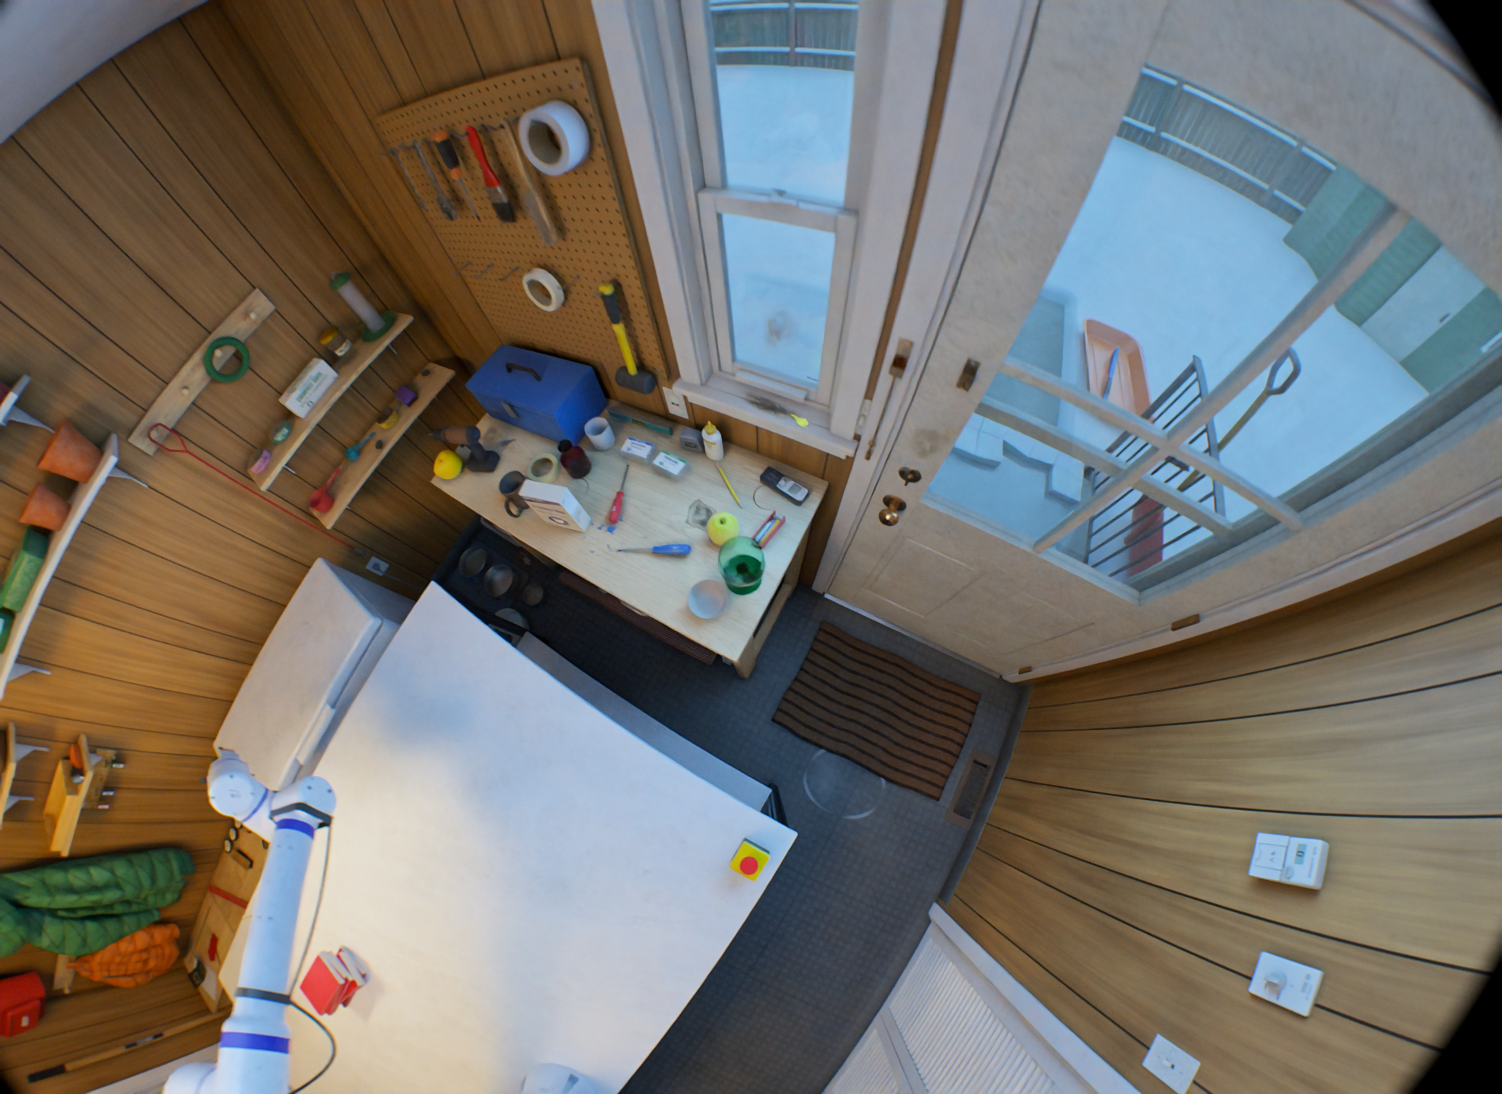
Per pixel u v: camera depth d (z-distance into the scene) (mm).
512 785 972
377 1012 687
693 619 1042
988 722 1607
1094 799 898
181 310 706
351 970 712
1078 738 1110
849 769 1613
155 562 849
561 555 1154
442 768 1000
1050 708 1354
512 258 918
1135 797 758
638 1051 661
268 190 762
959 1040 746
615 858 880
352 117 654
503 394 1211
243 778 577
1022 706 1560
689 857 870
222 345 830
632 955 774
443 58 479
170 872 835
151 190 487
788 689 1773
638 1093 1066
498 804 952
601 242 758
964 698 1657
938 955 1116
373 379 1402
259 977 331
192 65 393
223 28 392
